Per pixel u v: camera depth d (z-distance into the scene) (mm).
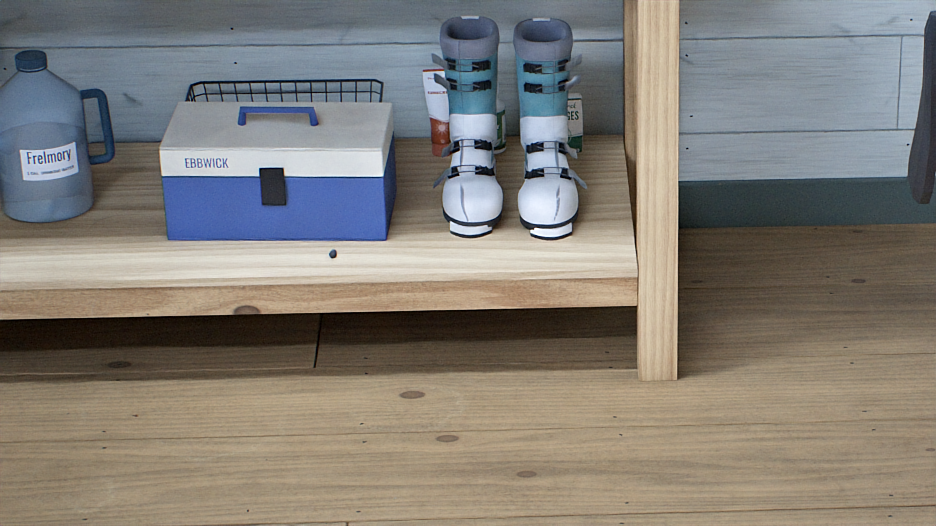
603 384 4334
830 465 4101
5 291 4215
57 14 4633
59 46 4661
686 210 4869
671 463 4103
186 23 4656
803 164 4860
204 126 4339
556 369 4380
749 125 4817
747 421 4226
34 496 3997
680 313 4570
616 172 4603
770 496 4015
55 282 4197
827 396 4304
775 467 4094
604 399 4288
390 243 4333
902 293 4648
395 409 4251
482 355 4423
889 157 4865
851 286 4672
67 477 4049
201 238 4334
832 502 4001
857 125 4831
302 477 4055
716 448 4146
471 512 3965
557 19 4418
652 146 4152
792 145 4841
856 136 4841
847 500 4006
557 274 4249
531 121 4434
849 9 4727
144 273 4223
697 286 4667
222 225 4323
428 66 4722
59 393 4290
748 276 4705
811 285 4676
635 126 4686
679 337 4488
